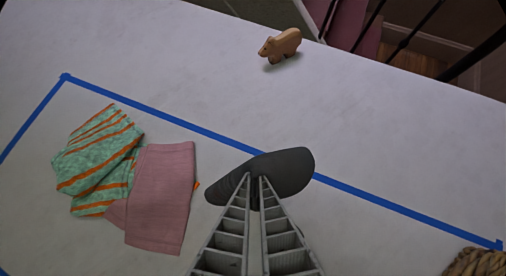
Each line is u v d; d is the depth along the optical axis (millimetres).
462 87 1393
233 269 76
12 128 464
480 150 459
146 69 518
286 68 523
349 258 388
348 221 409
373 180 435
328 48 545
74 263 381
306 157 206
